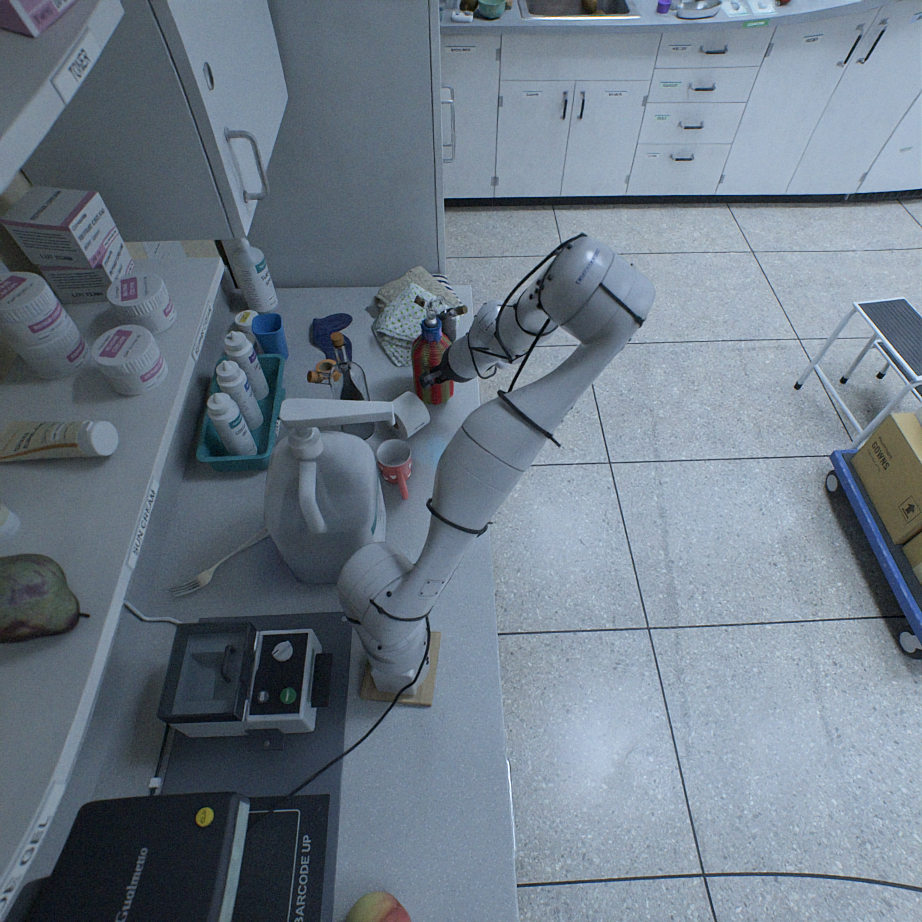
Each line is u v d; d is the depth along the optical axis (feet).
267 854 2.692
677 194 10.816
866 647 6.318
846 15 8.854
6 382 2.345
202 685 3.004
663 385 8.490
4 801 1.529
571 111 9.609
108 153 2.548
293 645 2.973
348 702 3.108
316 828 2.755
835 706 5.964
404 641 2.586
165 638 3.290
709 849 5.246
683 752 5.705
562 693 6.010
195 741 2.969
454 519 2.163
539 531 7.080
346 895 2.630
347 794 2.862
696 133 9.943
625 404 8.273
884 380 8.607
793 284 9.853
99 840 1.926
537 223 10.764
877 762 5.682
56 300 2.241
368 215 4.616
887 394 8.448
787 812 5.422
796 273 10.027
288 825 2.760
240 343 3.896
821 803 5.471
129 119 2.445
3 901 1.459
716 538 7.063
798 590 6.691
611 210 11.033
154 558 3.503
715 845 5.264
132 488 2.065
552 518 7.188
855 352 8.937
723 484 7.513
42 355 2.255
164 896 1.844
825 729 5.836
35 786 1.541
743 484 7.517
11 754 1.584
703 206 11.157
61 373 2.339
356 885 2.652
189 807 1.973
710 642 6.334
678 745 5.741
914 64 9.456
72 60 1.753
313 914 2.571
